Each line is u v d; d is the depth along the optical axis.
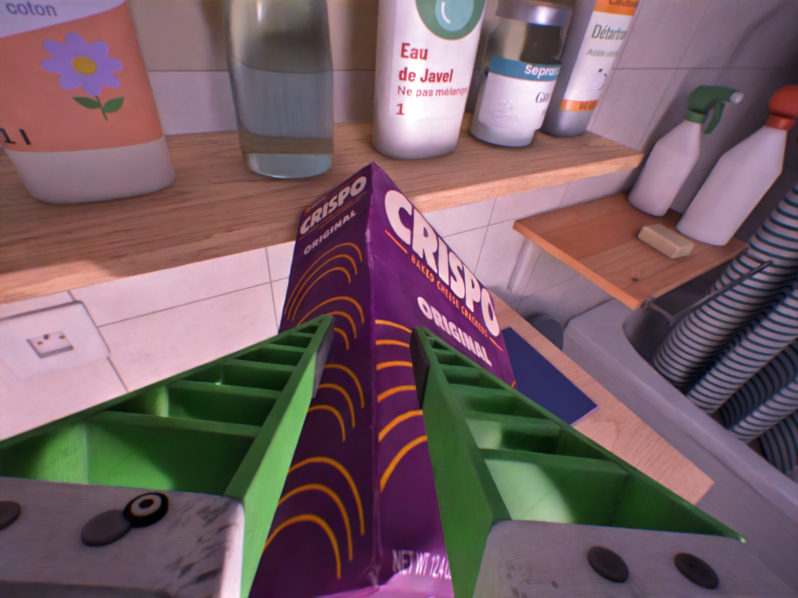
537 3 0.340
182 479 0.063
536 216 0.755
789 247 0.830
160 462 0.062
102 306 0.419
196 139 0.350
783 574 0.902
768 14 0.787
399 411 0.127
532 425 0.080
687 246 0.675
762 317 0.982
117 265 0.219
